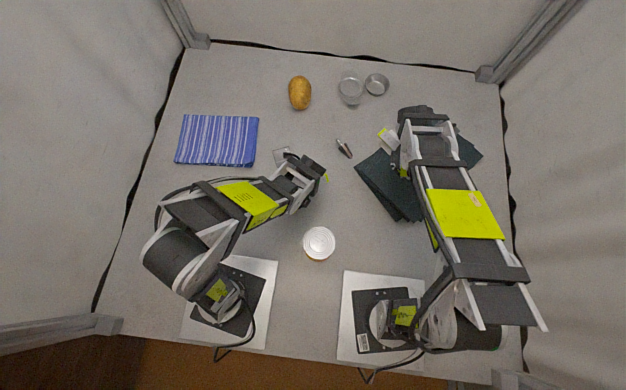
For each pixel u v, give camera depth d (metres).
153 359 1.293
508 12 0.723
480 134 0.848
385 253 0.733
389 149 0.623
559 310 0.592
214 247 0.309
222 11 0.840
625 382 0.452
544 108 0.698
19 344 0.472
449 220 0.312
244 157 0.789
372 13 0.788
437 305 0.304
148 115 0.810
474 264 0.263
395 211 0.754
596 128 0.565
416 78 0.908
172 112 0.851
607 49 0.565
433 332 0.312
